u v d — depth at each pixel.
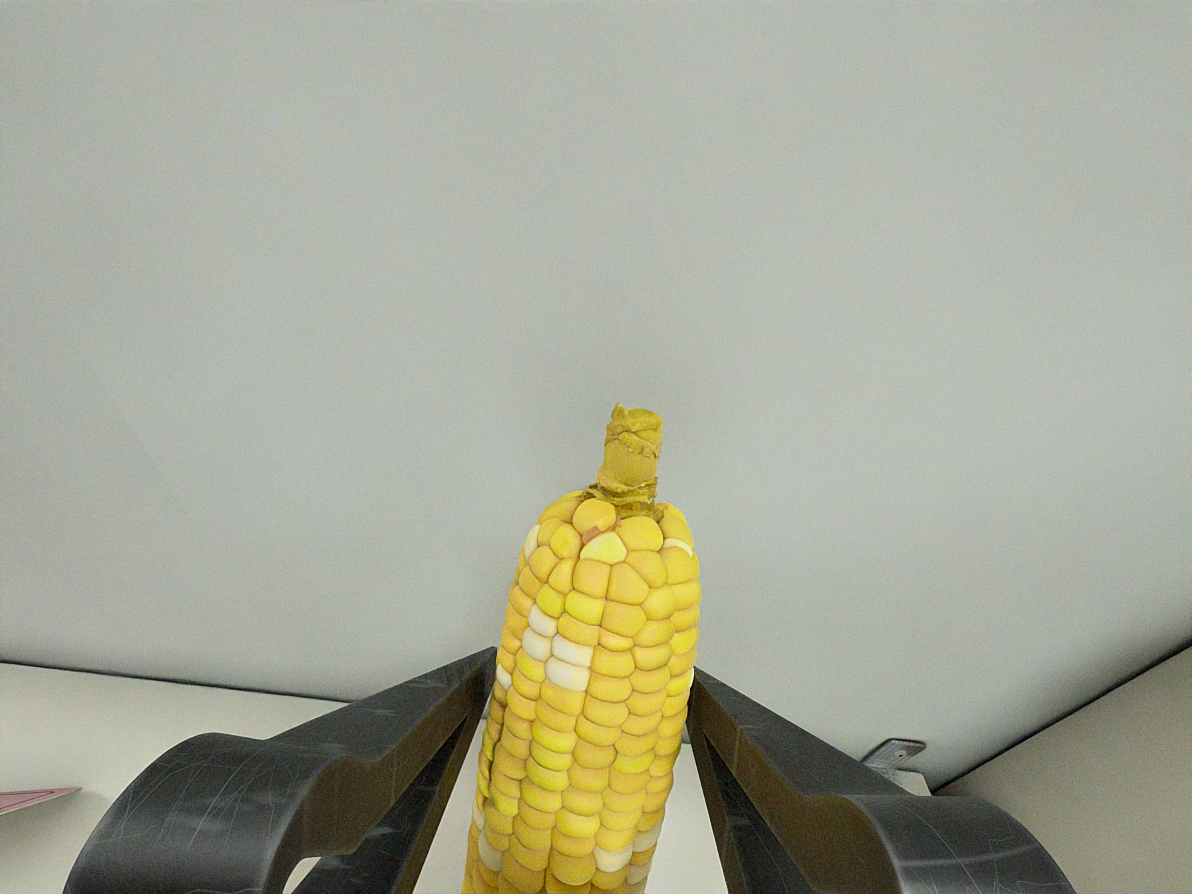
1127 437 0.140
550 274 0.123
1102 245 0.109
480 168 0.109
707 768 0.098
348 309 0.134
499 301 0.129
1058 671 0.220
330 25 0.095
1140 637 0.200
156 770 0.051
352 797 0.059
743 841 0.084
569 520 0.106
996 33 0.089
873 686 0.242
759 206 0.109
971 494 0.158
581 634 0.088
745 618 0.213
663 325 0.129
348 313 0.134
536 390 0.146
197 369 0.151
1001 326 0.123
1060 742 0.243
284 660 0.275
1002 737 0.266
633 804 0.091
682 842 0.260
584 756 0.089
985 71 0.092
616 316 0.129
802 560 0.186
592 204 0.112
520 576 0.101
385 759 0.067
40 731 0.273
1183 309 0.117
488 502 0.179
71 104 0.107
